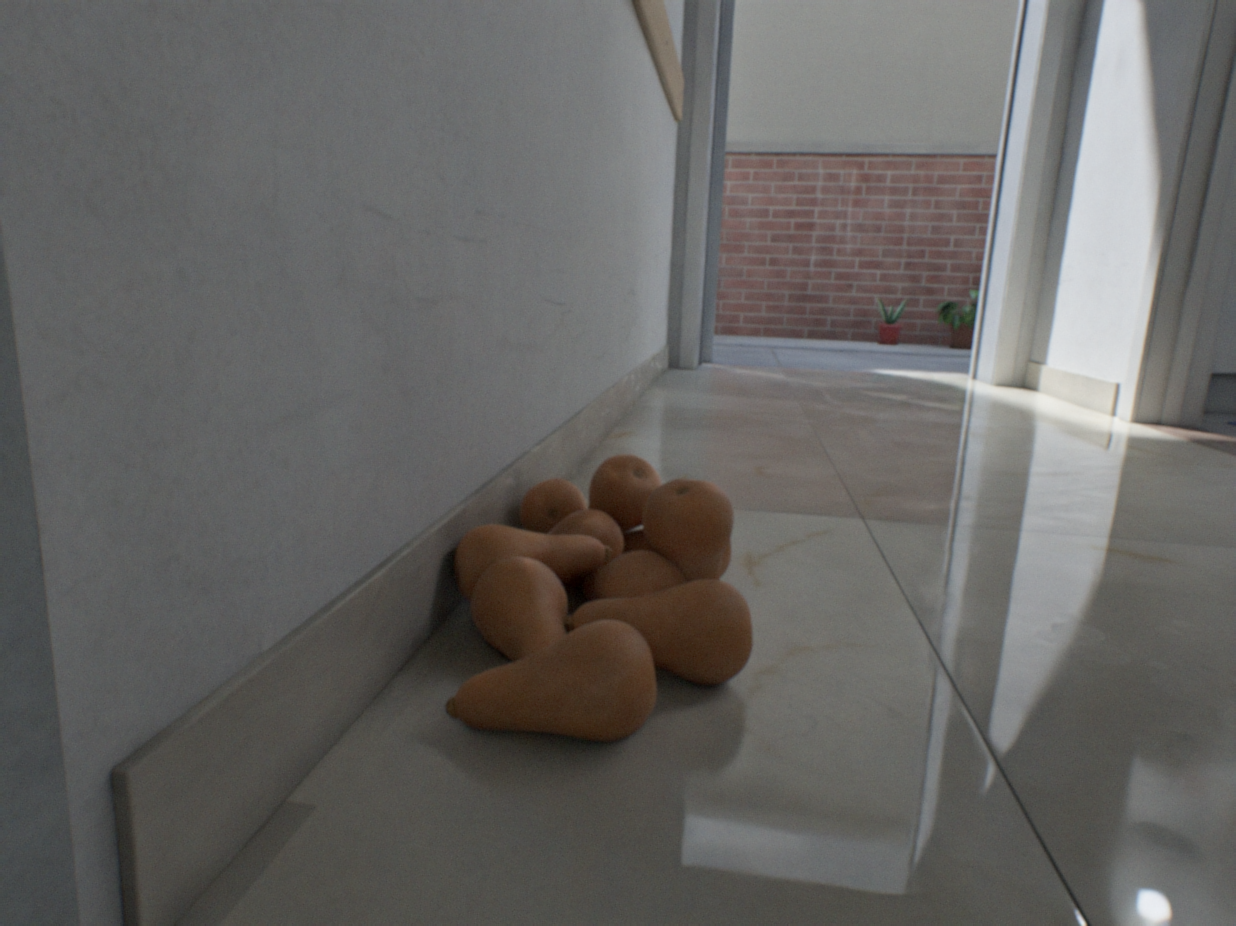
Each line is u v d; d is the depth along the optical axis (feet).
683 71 7.825
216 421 1.092
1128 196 6.097
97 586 0.903
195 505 1.061
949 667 1.847
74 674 0.880
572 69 3.115
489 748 1.460
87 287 0.860
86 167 0.849
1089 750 1.528
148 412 0.963
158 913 1.008
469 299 2.100
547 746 1.473
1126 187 6.140
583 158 3.447
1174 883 1.191
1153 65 5.890
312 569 1.380
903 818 1.307
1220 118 5.292
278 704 1.251
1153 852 1.255
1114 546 2.816
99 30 0.856
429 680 1.700
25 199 0.781
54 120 0.808
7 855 0.769
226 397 1.110
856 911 1.107
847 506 3.217
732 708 1.631
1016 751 1.514
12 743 0.764
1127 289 6.003
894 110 13.621
